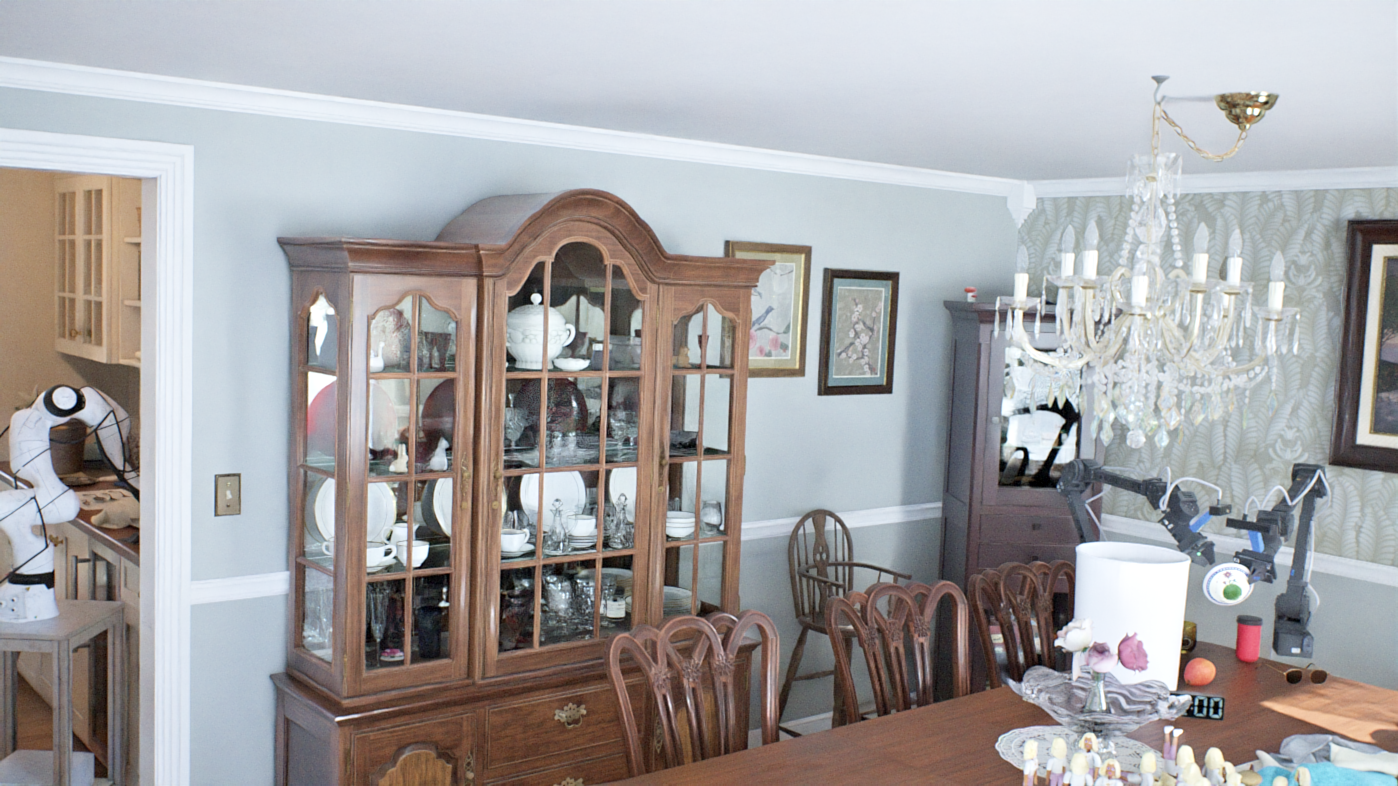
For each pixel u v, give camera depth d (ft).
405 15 8.417
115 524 14.925
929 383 18.384
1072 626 10.008
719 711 10.705
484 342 12.291
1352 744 10.299
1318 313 15.878
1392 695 11.867
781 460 16.799
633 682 13.659
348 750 11.758
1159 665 11.373
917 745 10.094
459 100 12.459
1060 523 16.909
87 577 15.375
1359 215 15.475
